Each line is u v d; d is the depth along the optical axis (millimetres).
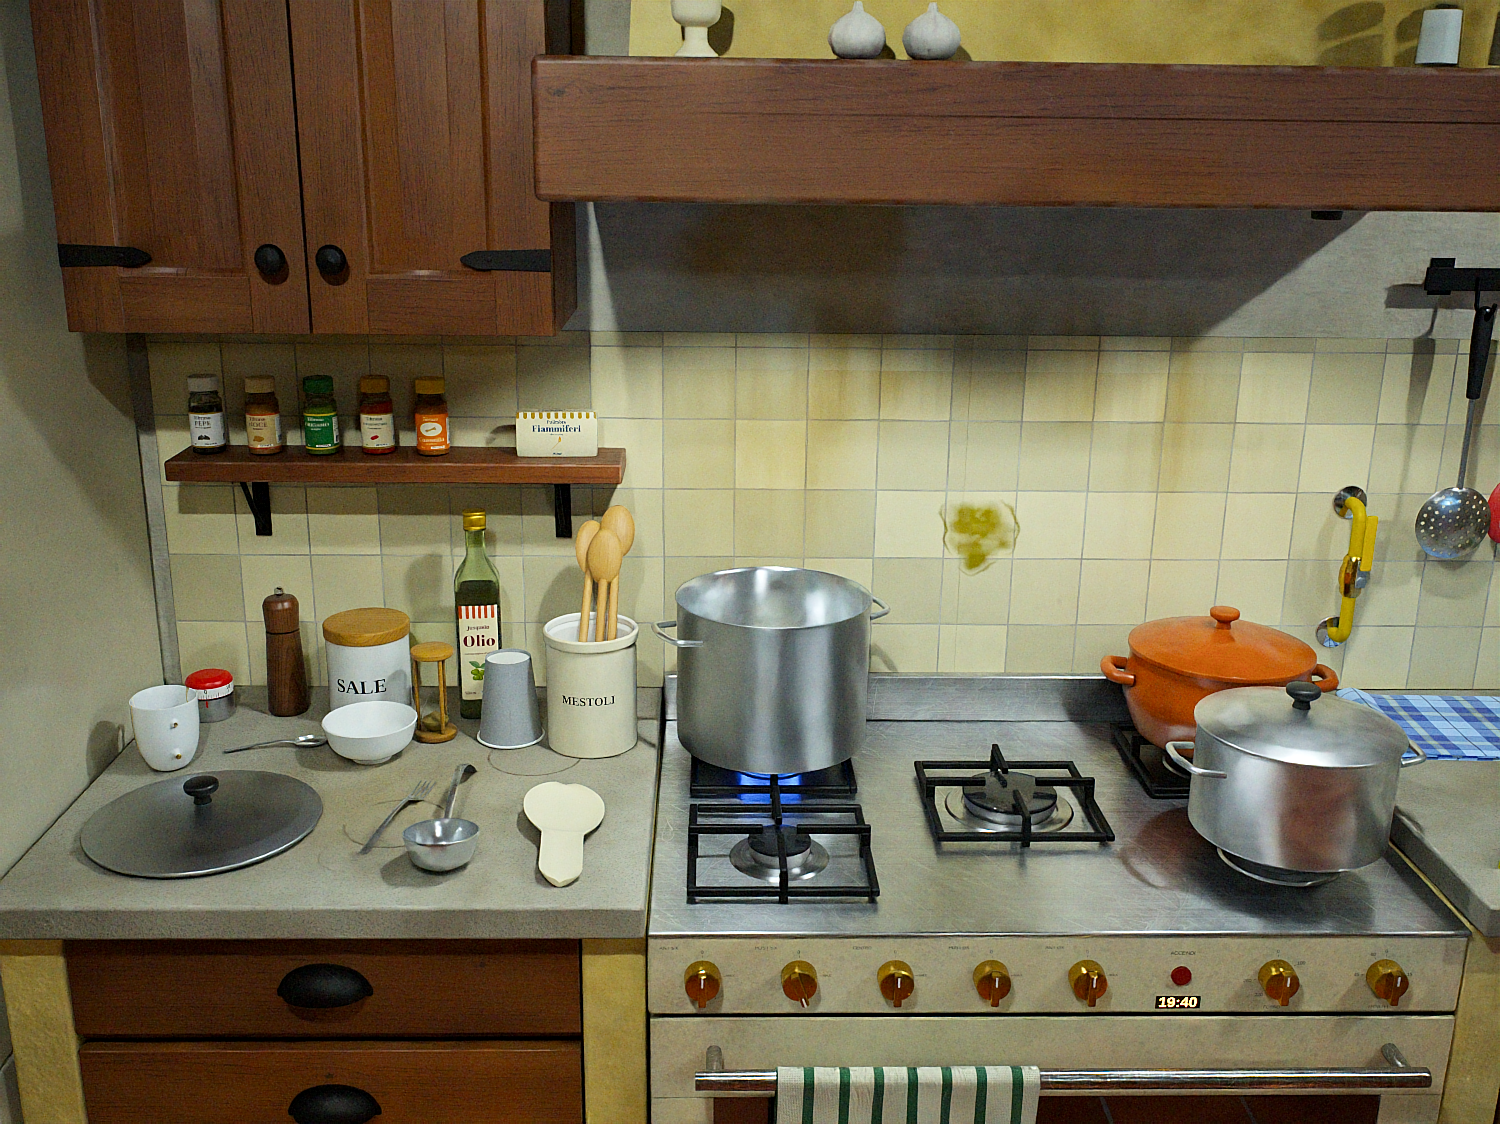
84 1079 1601
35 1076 1599
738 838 1761
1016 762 1943
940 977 1580
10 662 1615
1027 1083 1544
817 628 1789
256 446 1921
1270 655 1859
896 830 1786
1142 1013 1617
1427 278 1937
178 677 2105
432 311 1667
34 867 1587
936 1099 1547
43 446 1692
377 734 1908
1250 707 1675
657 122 1326
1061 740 2056
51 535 1714
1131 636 1960
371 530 2039
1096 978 1547
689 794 1875
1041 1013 1614
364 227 1639
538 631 2088
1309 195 1358
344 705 1946
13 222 1616
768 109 1325
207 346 1961
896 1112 1551
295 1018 1585
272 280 1652
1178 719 1861
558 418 1930
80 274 1645
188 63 1585
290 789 1735
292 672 1984
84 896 1529
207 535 2036
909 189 1348
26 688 1653
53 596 1720
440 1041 1617
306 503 2026
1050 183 1349
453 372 1978
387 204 1636
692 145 1332
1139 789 1906
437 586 2065
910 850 1737
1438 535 1999
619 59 1311
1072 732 2084
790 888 1613
